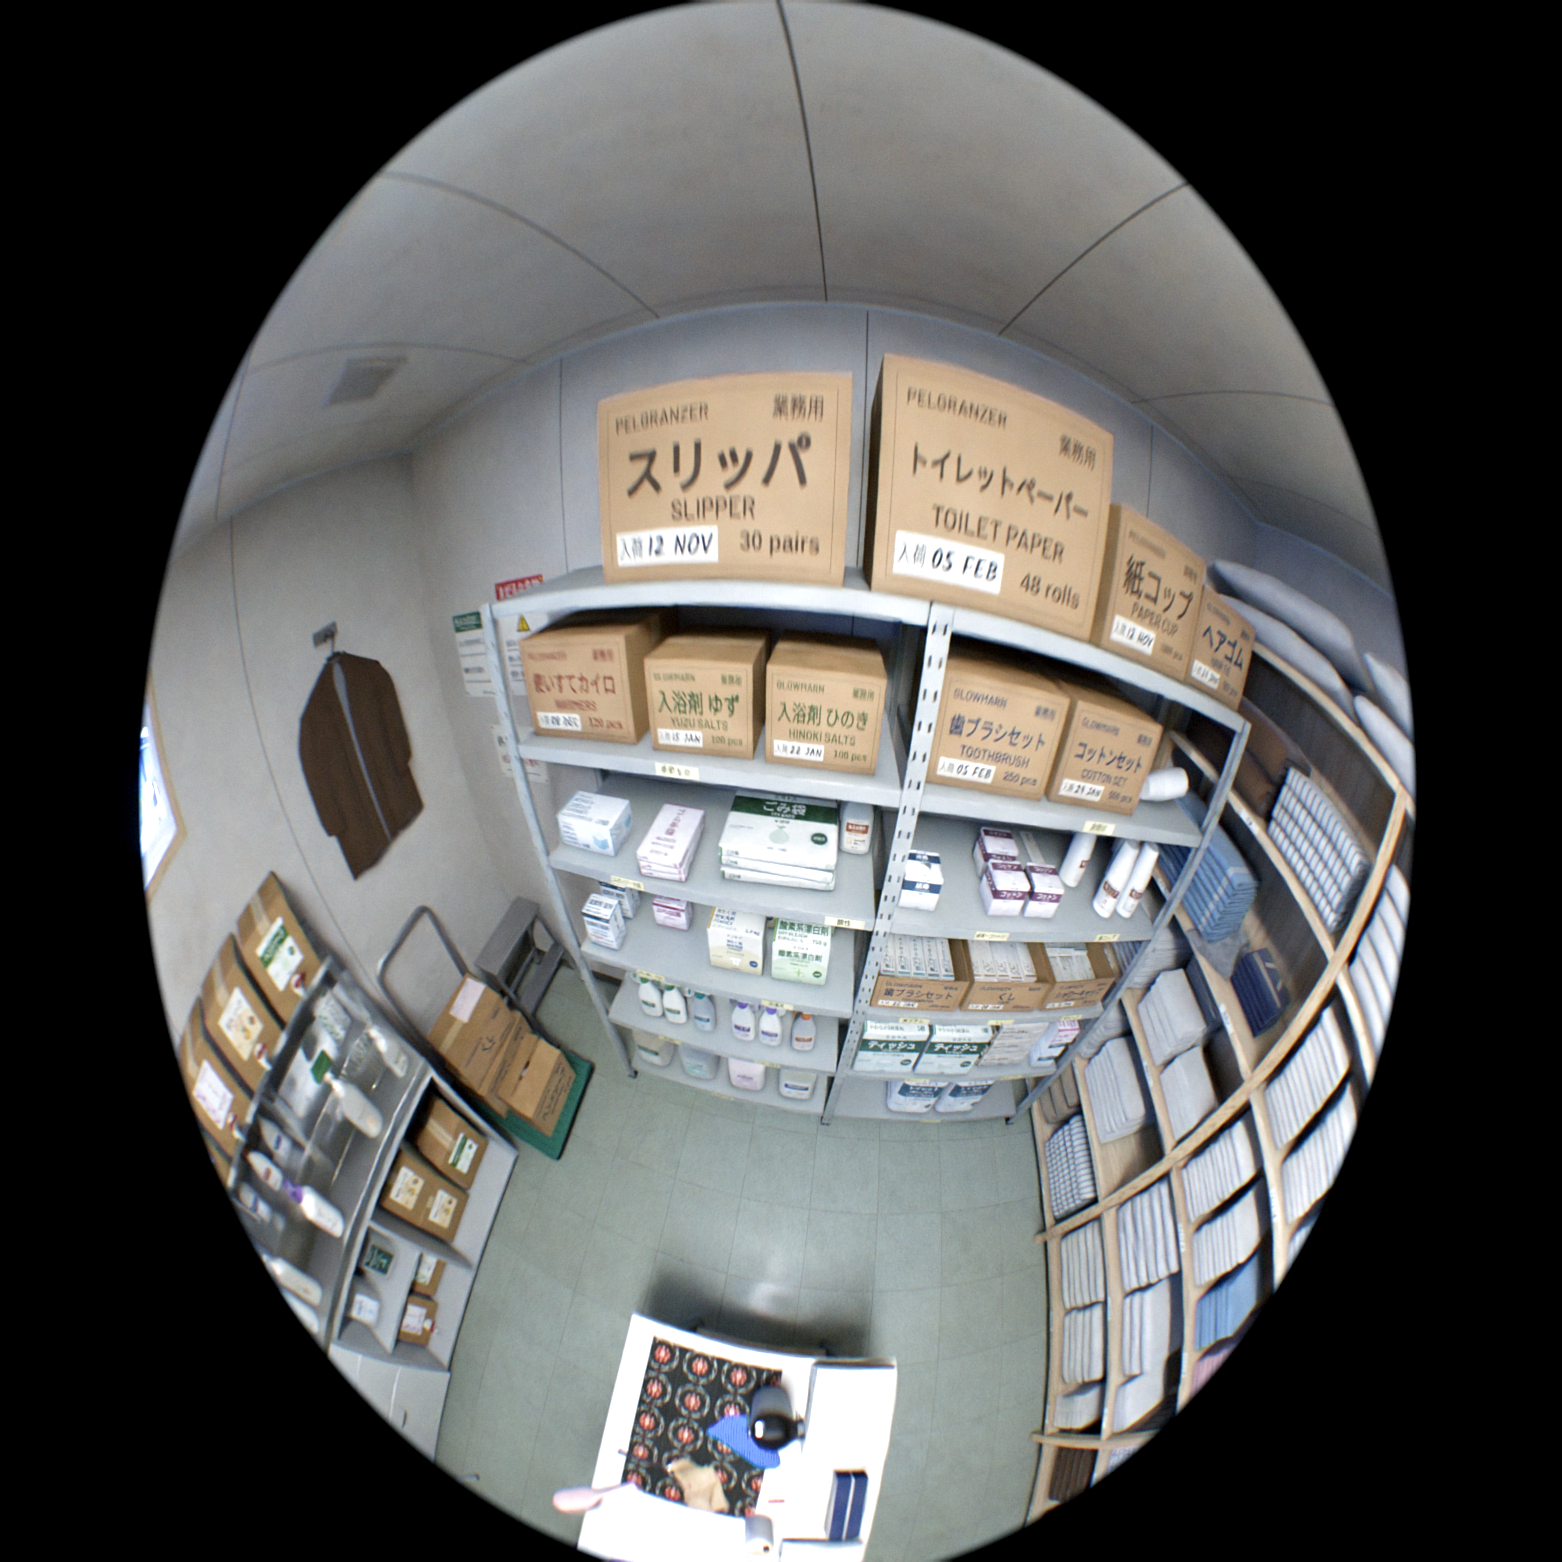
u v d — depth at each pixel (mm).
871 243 384
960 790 751
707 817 1176
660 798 1240
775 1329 856
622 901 1270
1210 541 587
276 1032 310
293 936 460
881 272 471
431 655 1239
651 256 413
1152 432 534
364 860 905
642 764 808
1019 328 501
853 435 791
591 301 515
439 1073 1243
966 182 173
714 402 497
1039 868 891
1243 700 549
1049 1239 875
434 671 1272
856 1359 429
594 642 749
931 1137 1450
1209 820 618
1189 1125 485
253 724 377
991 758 714
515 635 1164
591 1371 586
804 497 553
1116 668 542
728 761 802
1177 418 410
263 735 429
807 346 697
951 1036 1115
